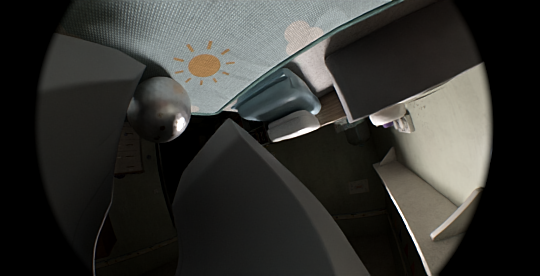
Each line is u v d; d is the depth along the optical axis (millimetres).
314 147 1768
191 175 56
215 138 60
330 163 1597
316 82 209
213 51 59
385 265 482
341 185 1459
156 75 56
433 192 174
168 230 1515
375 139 1119
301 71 163
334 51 126
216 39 52
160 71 55
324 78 199
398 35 68
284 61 89
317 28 58
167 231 1489
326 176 1621
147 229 1231
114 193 1059
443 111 134
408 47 64
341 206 1413
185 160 5975
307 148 1841
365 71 102
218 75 82
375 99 98
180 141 3368
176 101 54
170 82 53
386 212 949
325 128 1665
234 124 54
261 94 144
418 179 287
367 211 1145
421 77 60
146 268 797
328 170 1609
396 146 552
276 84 132
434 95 157
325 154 1654
